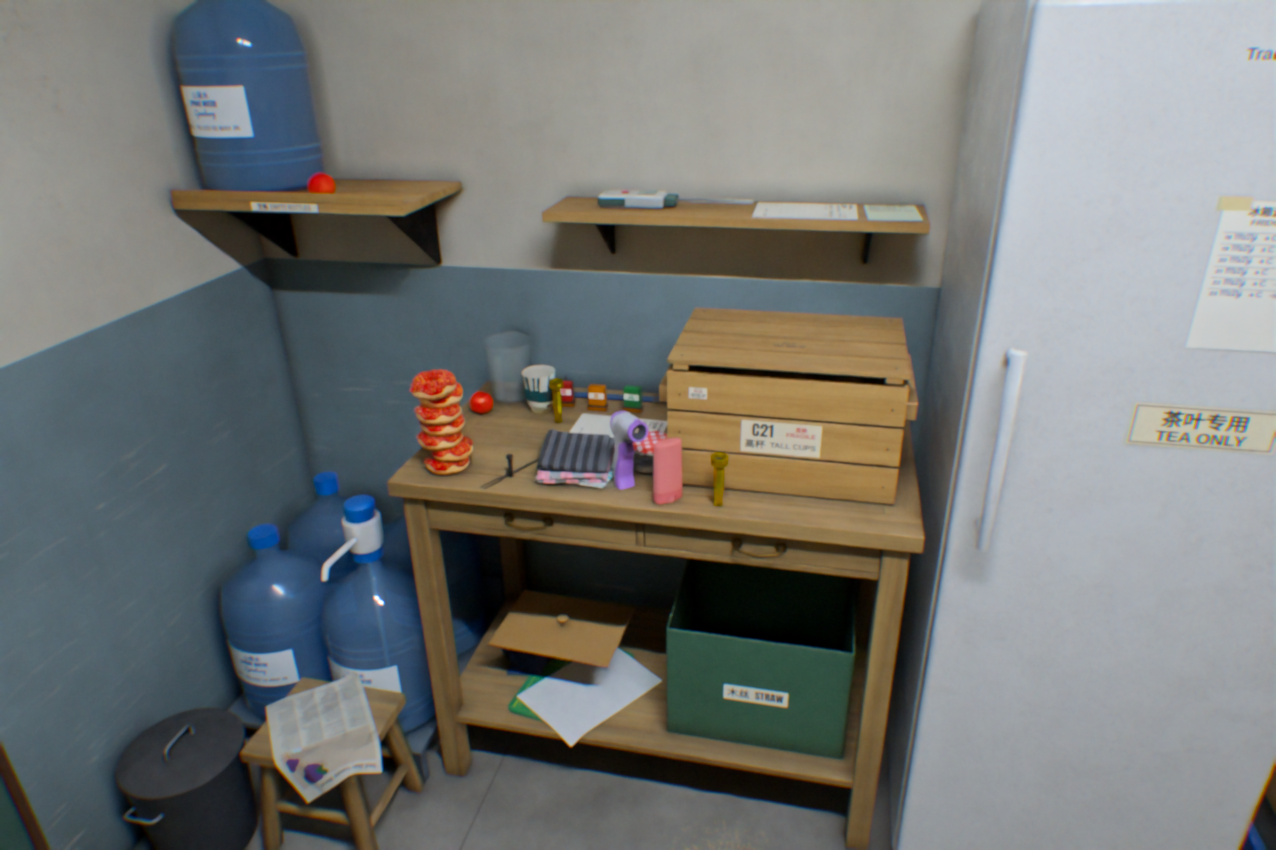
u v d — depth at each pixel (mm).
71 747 1770
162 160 1880
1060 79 1129
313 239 2190
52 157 1618
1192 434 1283
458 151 2003
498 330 2179
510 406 2084
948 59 1691
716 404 1620
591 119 1901
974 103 1569
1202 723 1489
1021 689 1545
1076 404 1305
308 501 2527
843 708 1834
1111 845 1648
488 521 1769
